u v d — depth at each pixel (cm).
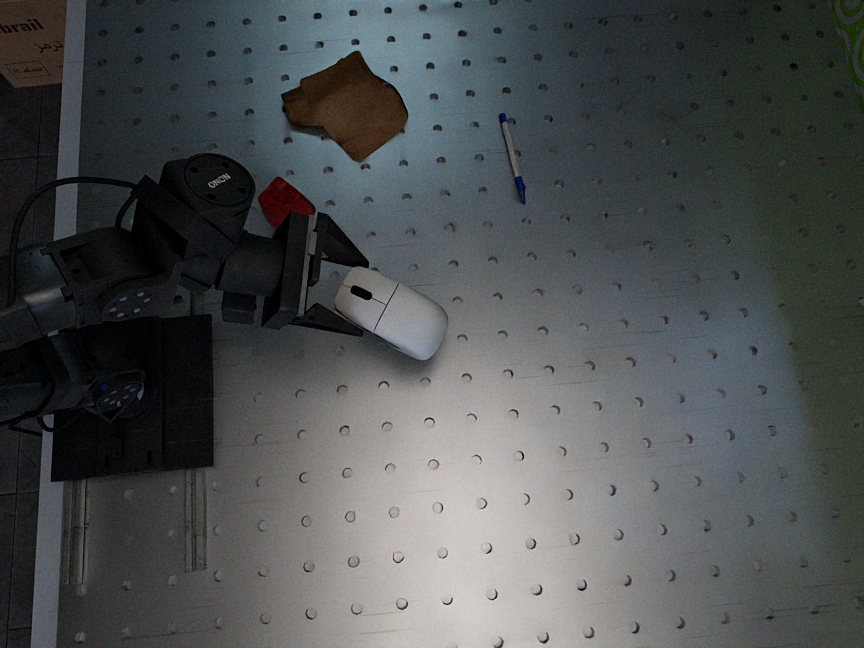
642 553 78.0
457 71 95.7
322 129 93.1
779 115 93.9
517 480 80.2
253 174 91.5
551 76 95.6
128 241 55.5
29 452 151.9
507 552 78.0
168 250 54.4
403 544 78.2
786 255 88.2
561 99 94.5
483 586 77.0
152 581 77.1
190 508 77.3
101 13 98.3
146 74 95.5
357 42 97.8
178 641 75.3
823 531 78.7
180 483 80.1
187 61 96.1
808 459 81.0
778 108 94.2
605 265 87.8
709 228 89.2
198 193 53.0
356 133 92.3
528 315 85.9
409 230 89.8
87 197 90.2
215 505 79.4
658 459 81.0
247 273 61.3
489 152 92.2
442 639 75.5
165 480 80.1
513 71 95.8
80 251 53.6
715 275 87.4
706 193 90.6
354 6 98.7
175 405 79.9
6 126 174.7
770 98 94.7
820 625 76.0
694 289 86.9
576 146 92.5
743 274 87.5
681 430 81.9
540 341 84.9
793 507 79.5
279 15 98.3
